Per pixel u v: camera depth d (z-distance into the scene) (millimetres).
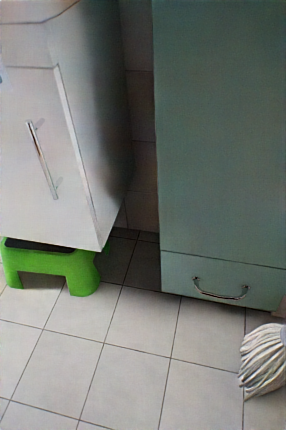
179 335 935
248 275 770
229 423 777
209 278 819
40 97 505
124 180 904
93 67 597
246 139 510
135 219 1187
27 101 516
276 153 516
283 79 432
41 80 482
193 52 435
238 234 675
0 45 454
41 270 1001
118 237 1213
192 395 824
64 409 822
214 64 440
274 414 784
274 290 788
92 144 641
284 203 585
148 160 971
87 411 815
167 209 672
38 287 1082
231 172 564
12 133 574
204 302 1003
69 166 600
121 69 755
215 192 606
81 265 981
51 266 981
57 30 459
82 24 532
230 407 800
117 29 694
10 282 1071
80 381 866
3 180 677
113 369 882
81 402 830
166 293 1034
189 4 396
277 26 390
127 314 992
